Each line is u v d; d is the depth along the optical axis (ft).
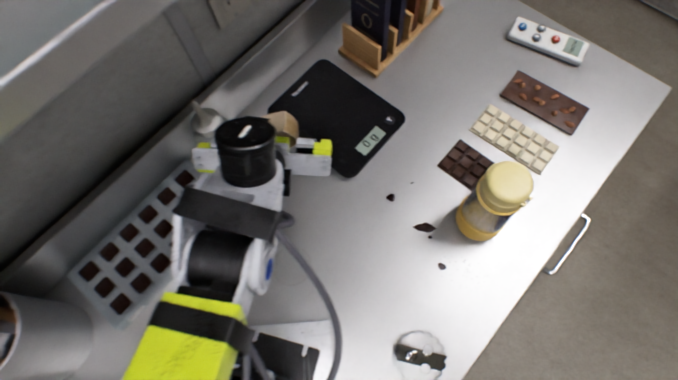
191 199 1.210
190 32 2.122
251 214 1.188
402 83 2.763
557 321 4.857
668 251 5.083
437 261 2.352
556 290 4.976
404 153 2.588
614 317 4.848
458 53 2.827
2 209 1.929
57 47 0.784
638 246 5.117
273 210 1.186
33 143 1.844
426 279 2.320
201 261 1.211
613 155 2.530
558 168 2.515
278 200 1.298
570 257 5.103
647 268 5.023
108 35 0.847
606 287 4.966
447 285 2.304
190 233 1.278
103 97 1.974
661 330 4.781
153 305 2.329
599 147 2.552
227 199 1.203
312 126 2.611
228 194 1.324
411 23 2.709
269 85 2.788
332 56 2.859
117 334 2.282
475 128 2.599
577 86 2.704
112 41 0.862
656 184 5.379
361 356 2.196
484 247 2.369
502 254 2.351
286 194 1.608
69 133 1.953
